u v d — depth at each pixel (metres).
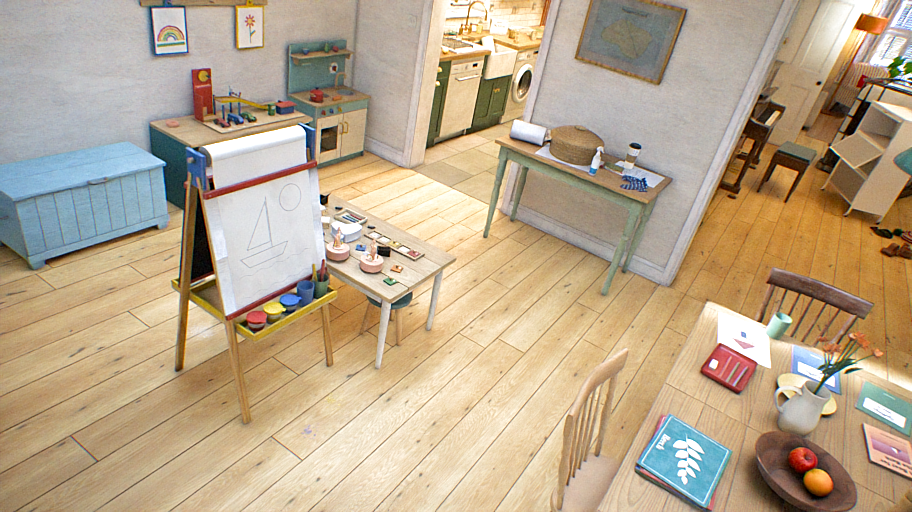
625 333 3.642
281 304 2.428
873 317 4.453
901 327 4.402
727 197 6.126
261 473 2.329
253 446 2.428
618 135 4.052
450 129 5.813
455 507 2.363
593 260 4.380
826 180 7.341
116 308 2.972
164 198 3.565
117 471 2.224
